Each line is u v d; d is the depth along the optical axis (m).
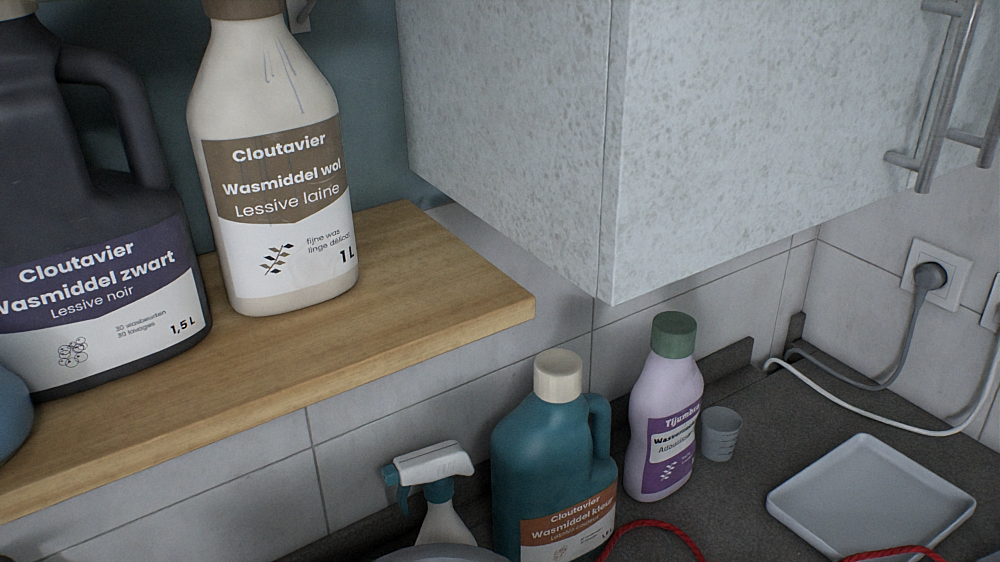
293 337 0.613
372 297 0.661
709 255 0.621
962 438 1.171
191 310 0.587
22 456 0.506
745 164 0.598
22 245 0.495
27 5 0.468
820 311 1.339
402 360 0.607
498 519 0.945
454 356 0.962
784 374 1.305
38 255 0.502
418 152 0.782
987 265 1.078
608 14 0.492
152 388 0.563
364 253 0.725
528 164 0.620
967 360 1.143
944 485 1.072
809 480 1.099
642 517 1.051
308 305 0.646
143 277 0.549
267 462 0.874
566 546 0.959
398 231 0.761
